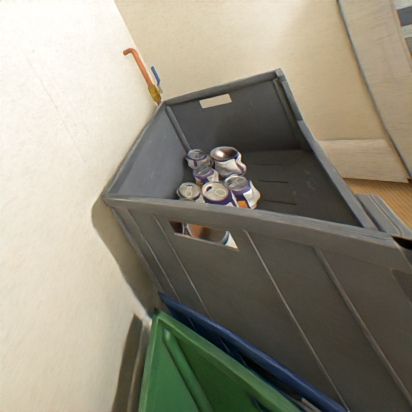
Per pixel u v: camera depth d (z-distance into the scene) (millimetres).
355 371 248
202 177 566
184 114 702
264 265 246
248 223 231
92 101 593
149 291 548
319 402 294
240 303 302
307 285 230
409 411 236
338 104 650
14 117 405
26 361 327
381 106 602
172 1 759
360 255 187
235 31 696
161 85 940
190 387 407
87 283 424
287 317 265
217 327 357
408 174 656
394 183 660
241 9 663
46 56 511
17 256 345
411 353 209
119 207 366
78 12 667
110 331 437
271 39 657
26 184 386
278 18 628
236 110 604
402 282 183
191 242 303
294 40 632
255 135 607
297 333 268
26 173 391
